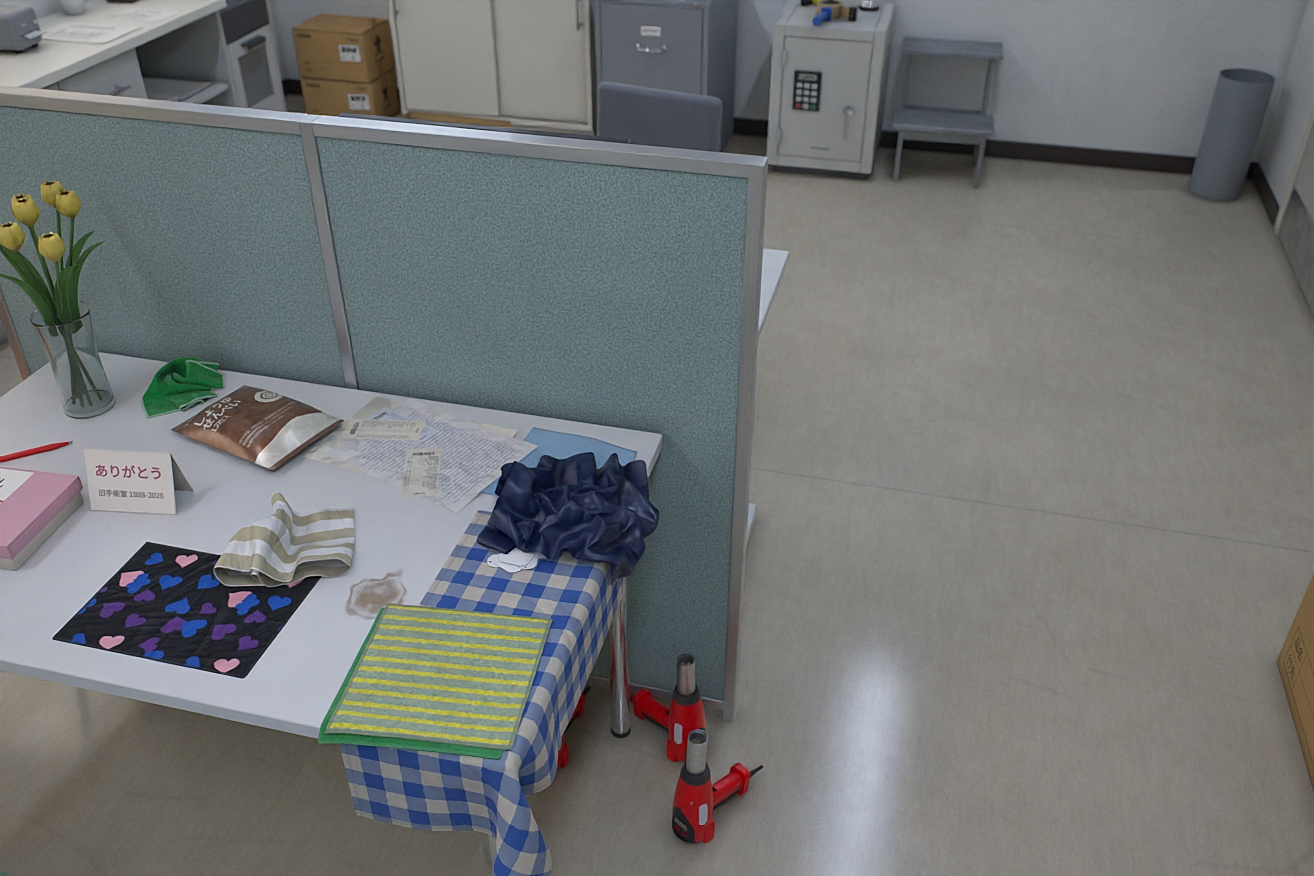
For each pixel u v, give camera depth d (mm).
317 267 2006
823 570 2764
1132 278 4068
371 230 1936
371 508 1823
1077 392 3436
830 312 3851
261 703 1484
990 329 3757
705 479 2048
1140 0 4573
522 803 1410
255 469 1910
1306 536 2876
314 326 2079
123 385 2128
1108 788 2234
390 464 1920
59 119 1971
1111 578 2743
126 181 2007
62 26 4012
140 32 3968
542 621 1605
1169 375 3519
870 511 2955
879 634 2584
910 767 2275
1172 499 3001
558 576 1688
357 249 1964
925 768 2273
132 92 3986
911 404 3379
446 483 1877
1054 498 3003
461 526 1786
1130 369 3548
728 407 1952
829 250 4253
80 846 2119
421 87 5114
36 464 1920
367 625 1603
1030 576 2748
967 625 2609
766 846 2123
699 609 2224
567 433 1991
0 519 1716
